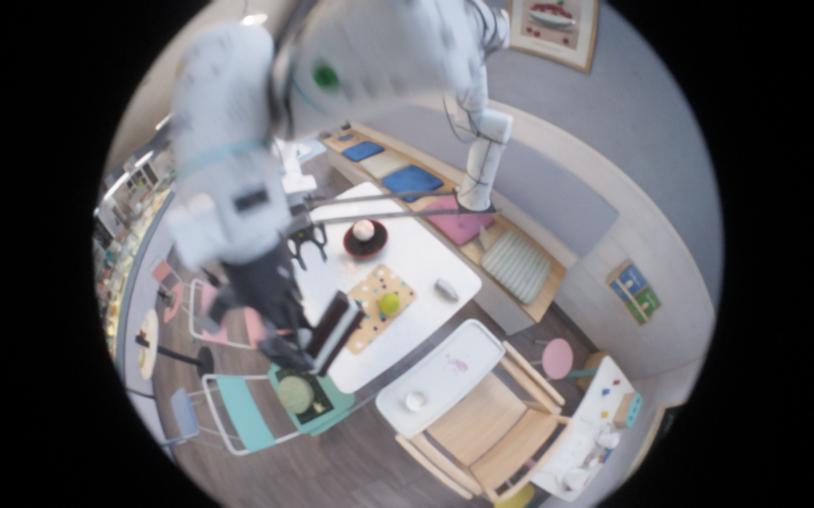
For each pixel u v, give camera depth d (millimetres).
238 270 114
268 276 134
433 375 453
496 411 508
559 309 1188
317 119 114
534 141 776
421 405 398
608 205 561
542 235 1027
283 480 459
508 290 905
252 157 94
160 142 2187
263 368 1027
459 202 842
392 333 555
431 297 620
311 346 203
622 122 318
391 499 496
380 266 690
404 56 51
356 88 75
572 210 751
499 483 206
